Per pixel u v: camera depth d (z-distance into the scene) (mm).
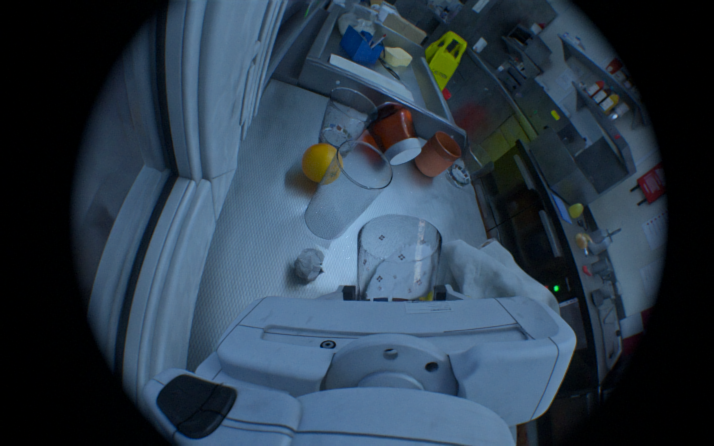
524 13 1782
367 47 758
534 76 2046
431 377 90
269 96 446
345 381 96
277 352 100
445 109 802
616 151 886
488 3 1863
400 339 92
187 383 57
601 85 1181
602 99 1195
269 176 359
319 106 503
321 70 484
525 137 1487
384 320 130
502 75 1828
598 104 1239
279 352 101
